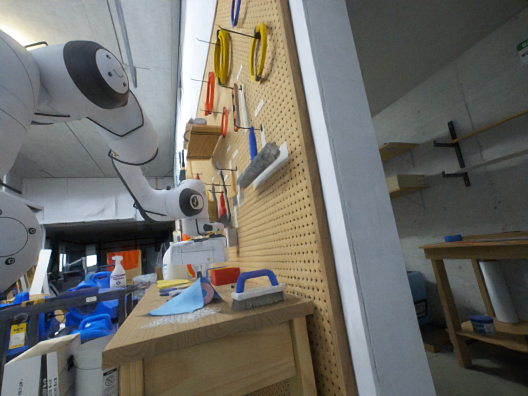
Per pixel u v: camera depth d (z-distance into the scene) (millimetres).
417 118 2595
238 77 1246
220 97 1637
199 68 2590
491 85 2021
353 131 652
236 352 621
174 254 838
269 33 883
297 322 669
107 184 10745
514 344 1570
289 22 775
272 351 653
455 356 1939
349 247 570
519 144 1882
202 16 2263
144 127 565
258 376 627
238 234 1391
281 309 641
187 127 2589
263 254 1043
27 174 9450
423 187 2458
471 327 1868
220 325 579
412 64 2236
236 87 1172
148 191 740
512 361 1808
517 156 1834
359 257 569
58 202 9967
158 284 1551
